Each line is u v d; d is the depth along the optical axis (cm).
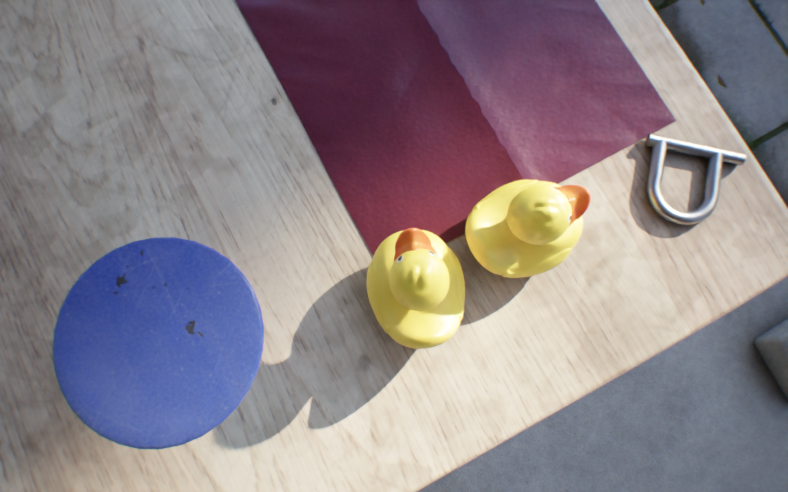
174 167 45.5
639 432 114.4
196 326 30.3
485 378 42.5
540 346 42.9
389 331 40.0
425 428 41.9
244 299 30.7
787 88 127.6
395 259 37.3
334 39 47.3
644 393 115.8
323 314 43.3
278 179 45.3
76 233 44.5
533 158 45.3
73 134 46.0
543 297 43.5
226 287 30.7
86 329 30.3
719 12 131.0
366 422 41.9
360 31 47.4
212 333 30.2
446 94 46.4
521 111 46.1
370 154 45.5
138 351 30.0
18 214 44.8
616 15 47.7
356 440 41.7
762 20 131.1
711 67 128.5
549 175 45.1
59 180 45.3
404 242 37.0
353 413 42.0
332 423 41.9
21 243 44.4
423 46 47.1
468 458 41.5
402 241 37.0
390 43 47.2
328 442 41.7
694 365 116.7
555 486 112.6
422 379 42.5
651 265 44.0
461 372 42.6
